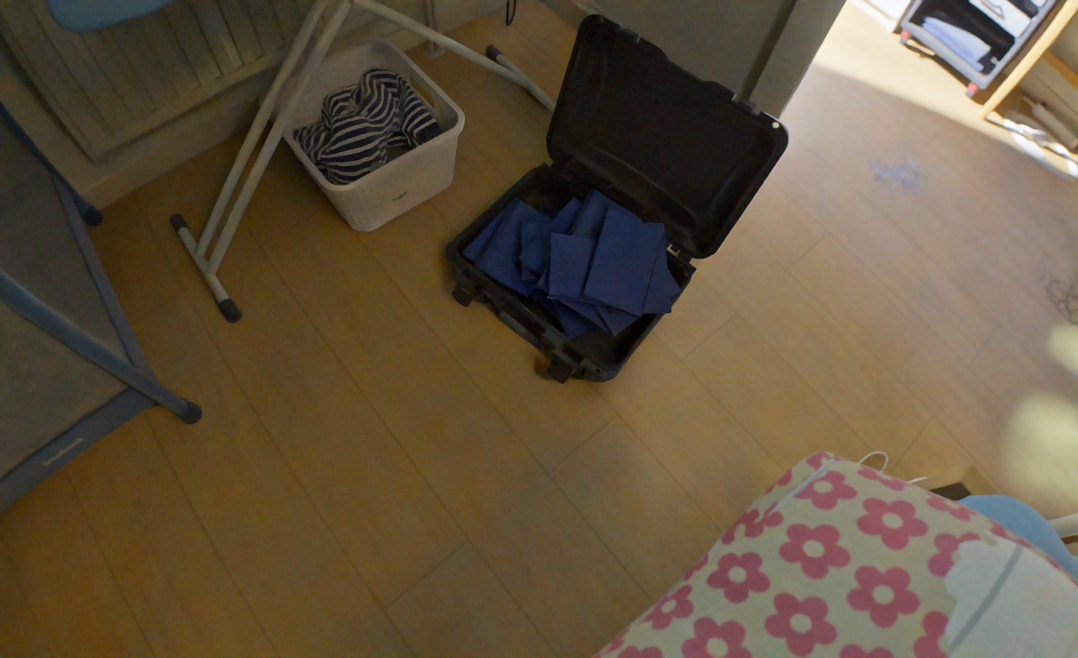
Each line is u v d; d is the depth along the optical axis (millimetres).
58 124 1029
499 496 1043
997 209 1487
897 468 1129
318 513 1001
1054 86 1678
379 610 942
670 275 1149
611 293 1066
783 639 491
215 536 965
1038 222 1486
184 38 1024
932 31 1658
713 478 1091
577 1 1555
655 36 1439
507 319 1172
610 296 1065
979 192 1508
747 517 595
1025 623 410
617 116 1166
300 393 1094
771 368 1205
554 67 1552
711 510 1064
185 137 1267
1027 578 436
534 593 976
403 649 918
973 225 1448
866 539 525
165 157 1267
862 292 1313
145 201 1257
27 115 964
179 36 1014
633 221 1109
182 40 1024
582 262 1080
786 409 1166
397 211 1273
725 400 1164
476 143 1407
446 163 1249
